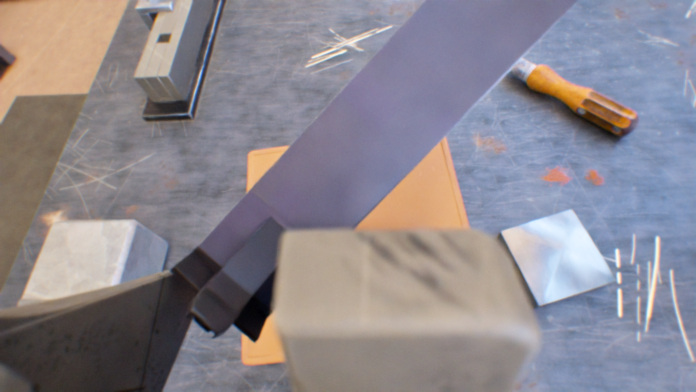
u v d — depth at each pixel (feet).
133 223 1.074
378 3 1.689
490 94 1.397
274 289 0.432
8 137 5.031
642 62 1.397
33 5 6.411
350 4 1.704
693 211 1.126
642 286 1.045
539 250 1.039
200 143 1.426
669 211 1.133
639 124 1.279
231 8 1.775
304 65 1.558
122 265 1.021
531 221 1.161
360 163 0.409
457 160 1.284
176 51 1.425
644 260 1.076
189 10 1.528
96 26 5.970
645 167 1.205
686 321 0.994
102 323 0.311
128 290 0.343
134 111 1.534
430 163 1.283
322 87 1.493
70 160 1.450
